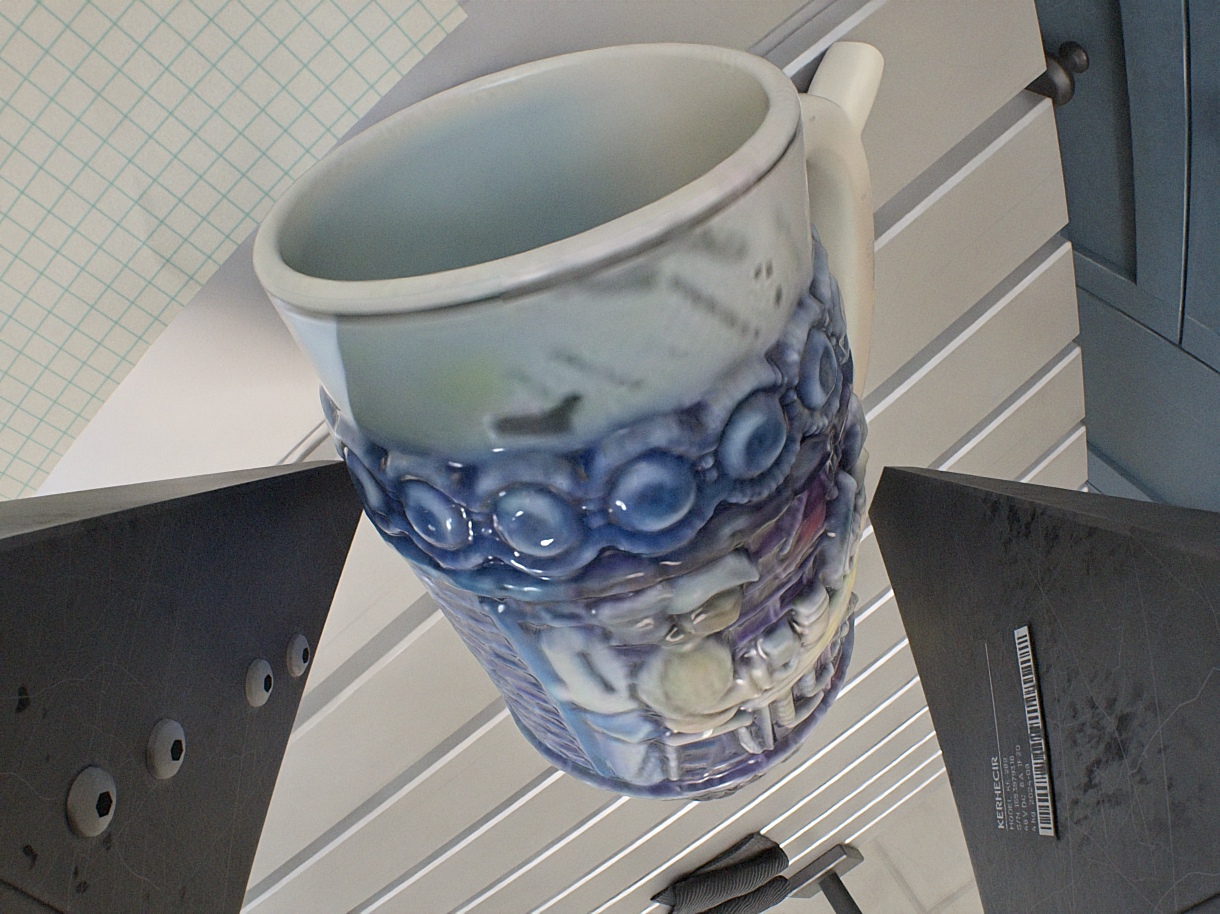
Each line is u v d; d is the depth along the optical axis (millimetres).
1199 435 509
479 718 242
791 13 134
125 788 57
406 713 217
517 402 74
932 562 97
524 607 96
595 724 119
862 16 140
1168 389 496
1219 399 445
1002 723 75
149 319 119
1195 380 458
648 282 69
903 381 222
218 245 117
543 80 114
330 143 115
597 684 108
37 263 105
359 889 276
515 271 65
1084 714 61
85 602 53
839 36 141
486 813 276
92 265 109
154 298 117
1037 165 186
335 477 109
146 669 61
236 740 77
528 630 101
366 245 112
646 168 121
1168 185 359
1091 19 330
